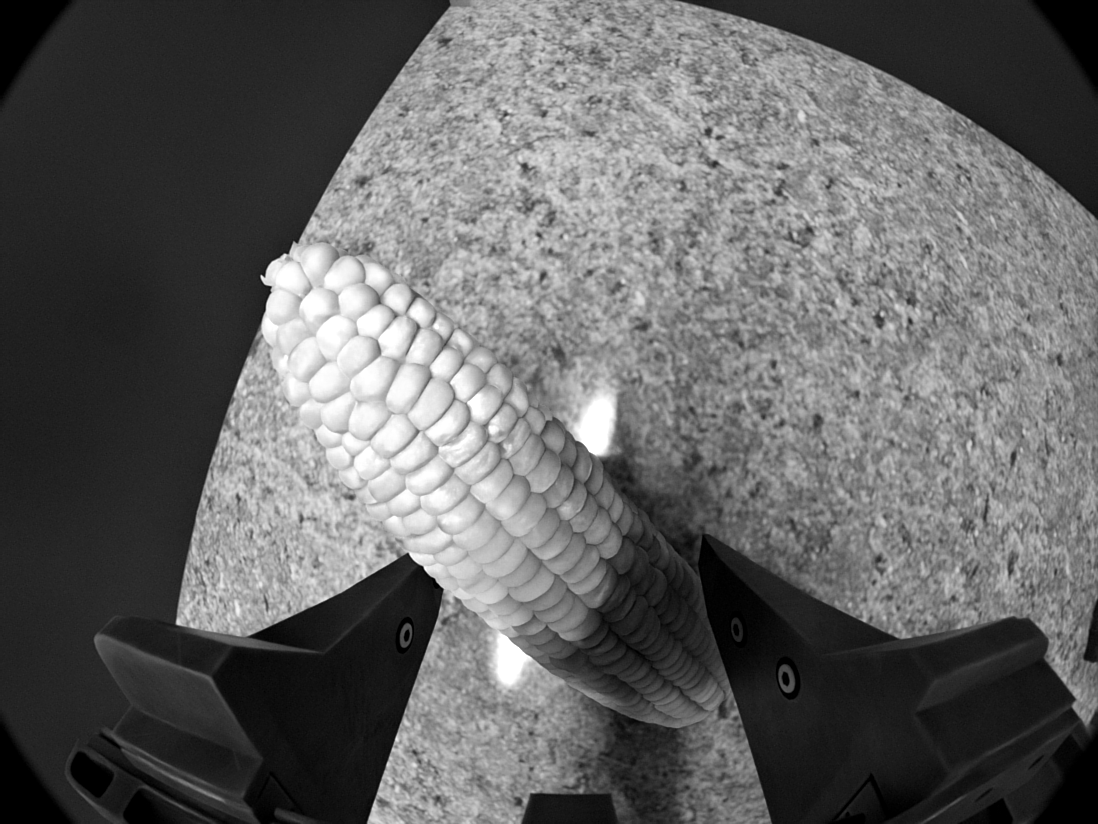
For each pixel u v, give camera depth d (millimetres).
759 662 82
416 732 189
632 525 105
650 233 210
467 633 194
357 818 68
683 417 196
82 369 130
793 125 210
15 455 102
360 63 211
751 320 199
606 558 97
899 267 193
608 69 227
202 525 216
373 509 85
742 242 204
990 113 182
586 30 234
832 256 198
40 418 113
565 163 220
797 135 209
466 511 80
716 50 222
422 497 80
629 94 223
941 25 150
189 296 175
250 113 164
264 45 149
